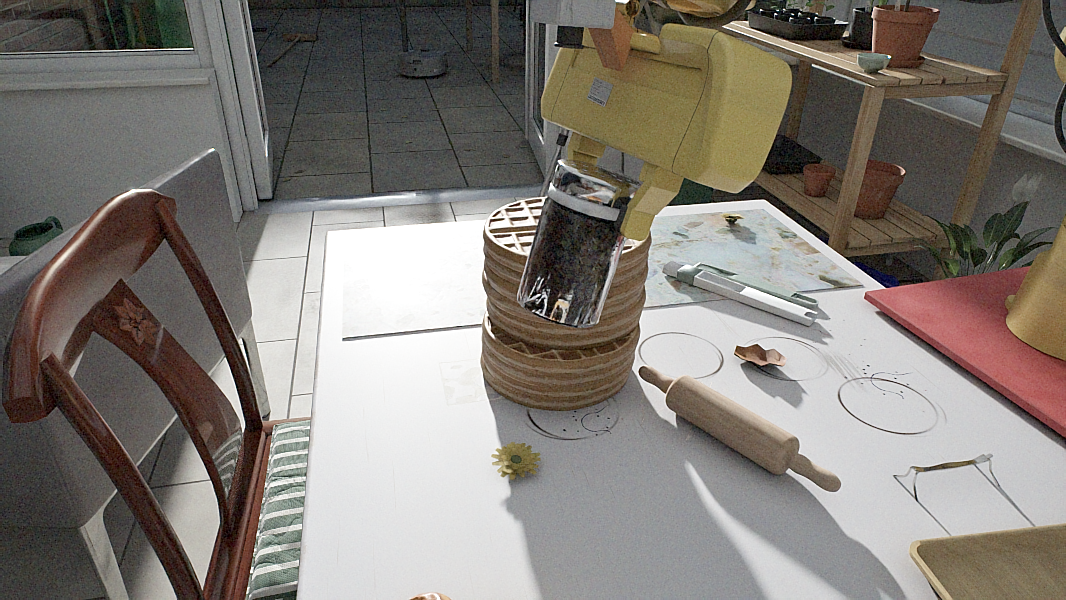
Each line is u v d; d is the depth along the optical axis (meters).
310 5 8.832
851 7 3.089
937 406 0.783
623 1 0.464
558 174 0.436
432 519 0.631
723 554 0.601
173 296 1.376
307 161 3.703
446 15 8.439
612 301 0.703
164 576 1.435
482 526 0.625
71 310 0.713
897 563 0.595
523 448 0.693
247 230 2.929
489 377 0.798
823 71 2.977
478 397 0.787
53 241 1.128
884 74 2.034
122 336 0.792
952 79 2.020
